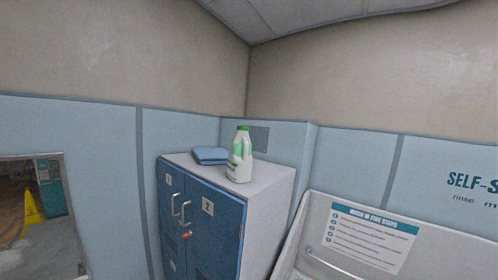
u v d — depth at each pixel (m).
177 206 0.608
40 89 0.361
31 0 0.300
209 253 0.480
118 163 0.598
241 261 0.406
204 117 0.940
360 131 0.761
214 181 0.459
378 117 0.707
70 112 0.439
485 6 0.402
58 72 0.391
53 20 0.342
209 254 0.481
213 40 0.890
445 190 0.523
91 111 0.492
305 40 0.911
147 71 0.633
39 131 0.374
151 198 0.743
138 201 0.690
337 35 0.788
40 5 0.313
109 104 0.536
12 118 0.314
